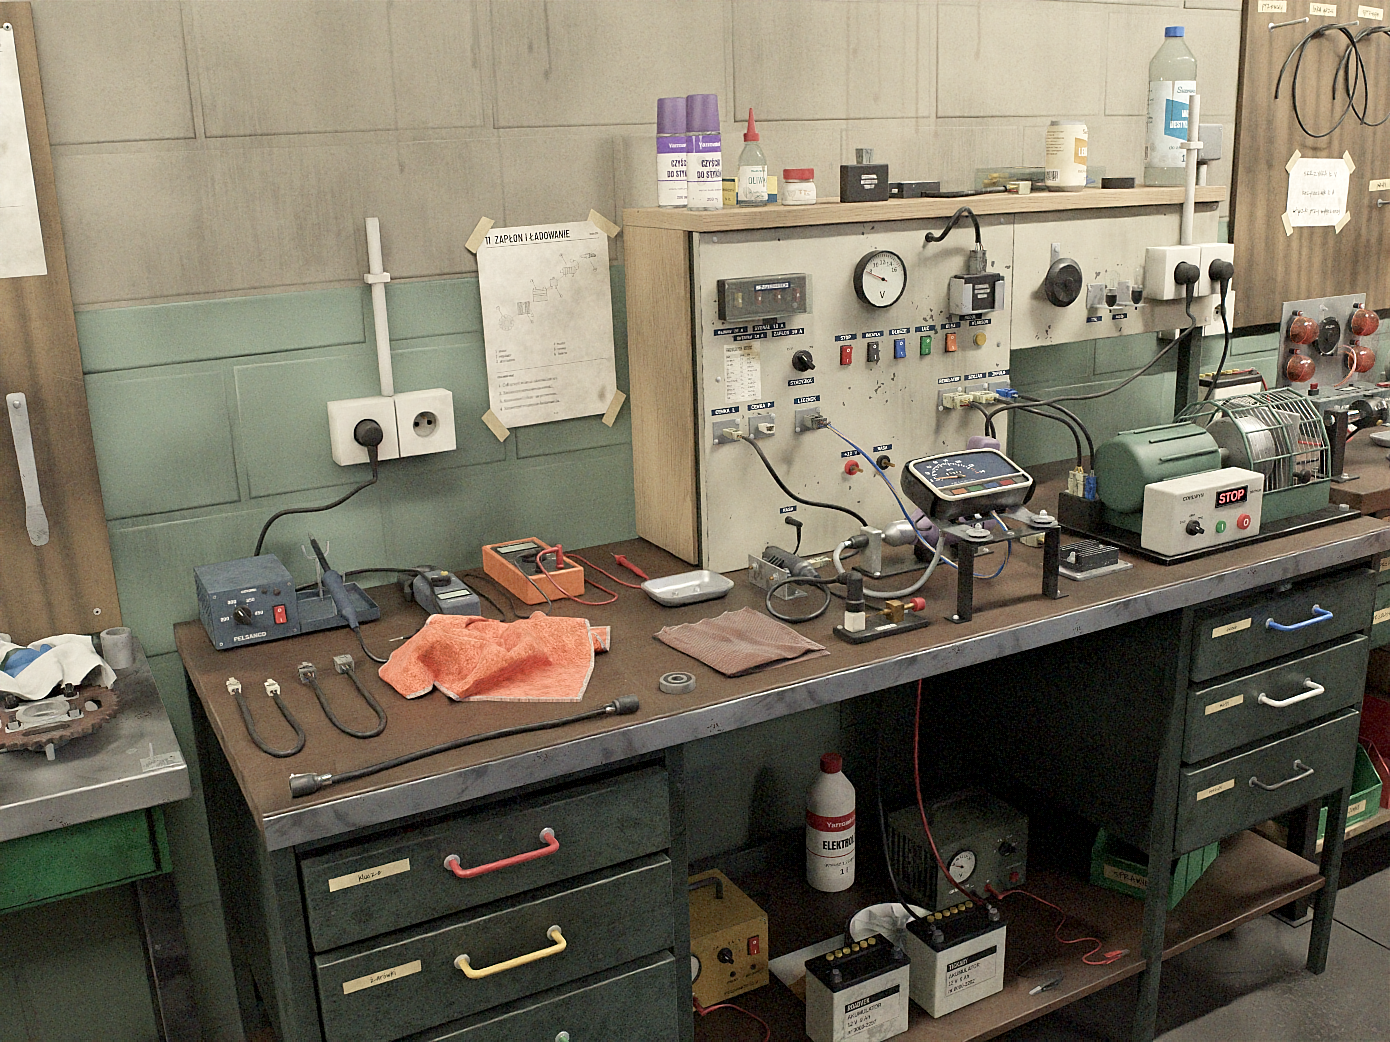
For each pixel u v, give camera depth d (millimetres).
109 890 1857
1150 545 1947
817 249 1892
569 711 1489
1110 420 2607
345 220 1802
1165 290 2189
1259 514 1994
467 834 1394
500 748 1402
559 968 1493
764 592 1860
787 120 2098
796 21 2063
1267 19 2542
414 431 1886
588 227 1971
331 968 1353
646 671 1595
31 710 1465
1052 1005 1985
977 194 2049
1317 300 2646
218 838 1872
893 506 2071
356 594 1881
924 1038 1913
